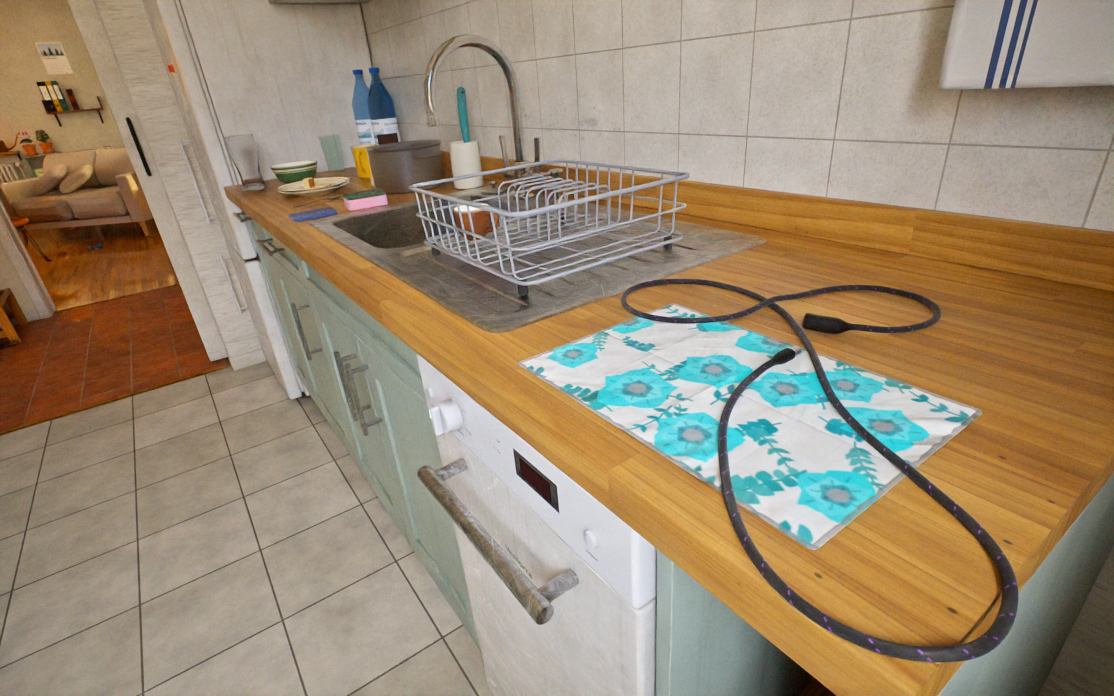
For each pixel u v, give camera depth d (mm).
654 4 987
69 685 1292
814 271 732
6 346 3284
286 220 1318
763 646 617
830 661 281
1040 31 542
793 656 303
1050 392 445
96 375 2817
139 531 1746
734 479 382
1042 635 523
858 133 778
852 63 756
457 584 1133
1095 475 359
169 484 1952
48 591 1554
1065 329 536
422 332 655
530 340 611
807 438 416
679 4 946
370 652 1306
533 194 1311
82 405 2537
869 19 724
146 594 1517
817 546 325
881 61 728
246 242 2052
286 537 1670
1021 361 491
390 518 1708
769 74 856
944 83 618
